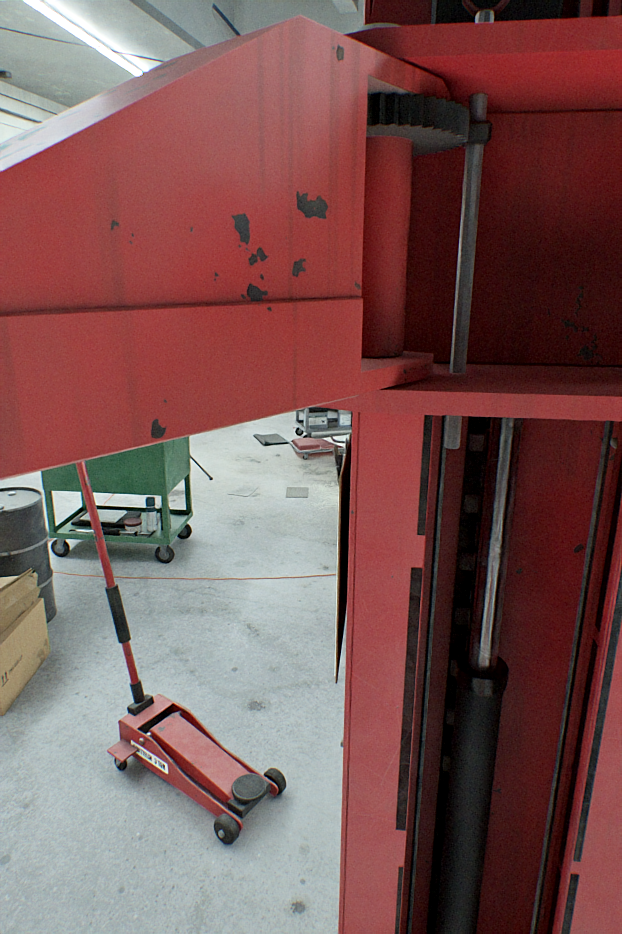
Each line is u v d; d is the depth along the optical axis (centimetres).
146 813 215.4
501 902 131.6
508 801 124.1
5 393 28.1
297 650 308.3
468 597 112.0
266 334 39.8
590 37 43.7
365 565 79.3
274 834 207.7
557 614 111.4
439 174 62.5
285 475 572.4
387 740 86.5
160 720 242.5
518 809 124.3
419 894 133.8
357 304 46.4
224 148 35.0
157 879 192.2
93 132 29.2
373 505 76.9
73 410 30.8
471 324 66.2
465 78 50.2
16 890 188.6
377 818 90.5
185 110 32.6
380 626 81.5
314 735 252.0
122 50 642.5
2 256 27.2
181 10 605.9
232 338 37.7
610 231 62.0
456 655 115.6
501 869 129.1
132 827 210.0
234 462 610.4
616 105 58.1
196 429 37.0
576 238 62.6
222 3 687.7
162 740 227.3
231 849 202.2
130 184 31.1
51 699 272.3
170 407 35.2
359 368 48.1
